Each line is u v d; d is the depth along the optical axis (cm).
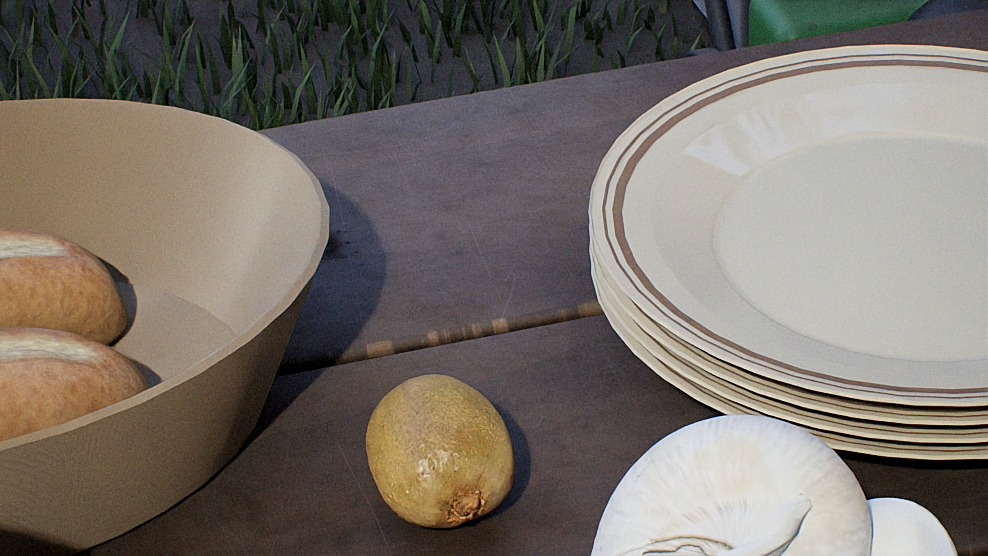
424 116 110.6
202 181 97.2
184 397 83.4
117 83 260.3
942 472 88.5
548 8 282.0
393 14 279.9
